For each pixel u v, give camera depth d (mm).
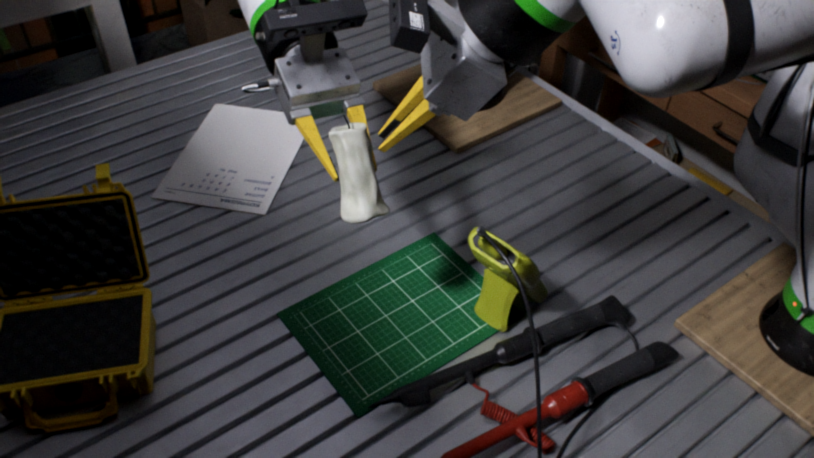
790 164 971
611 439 942
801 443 943
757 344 1038
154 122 1429
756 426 960
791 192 956
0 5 1489
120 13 1641
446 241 1202
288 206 1258
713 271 1162
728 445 939
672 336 1066
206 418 955
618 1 556
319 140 891
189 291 1127
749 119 1021
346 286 1122
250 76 1556
